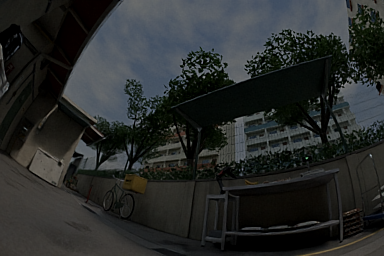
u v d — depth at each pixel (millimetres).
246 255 1117
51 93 3502
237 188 1723
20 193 572
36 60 1649
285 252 1006
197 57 6036
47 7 894
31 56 1488
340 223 804
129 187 2922
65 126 4083
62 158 3511
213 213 2261
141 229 2132
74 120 4462
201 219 2295
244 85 2421
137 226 2363
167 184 3184
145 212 3006
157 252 1002
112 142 16212
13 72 1123
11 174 770
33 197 776
